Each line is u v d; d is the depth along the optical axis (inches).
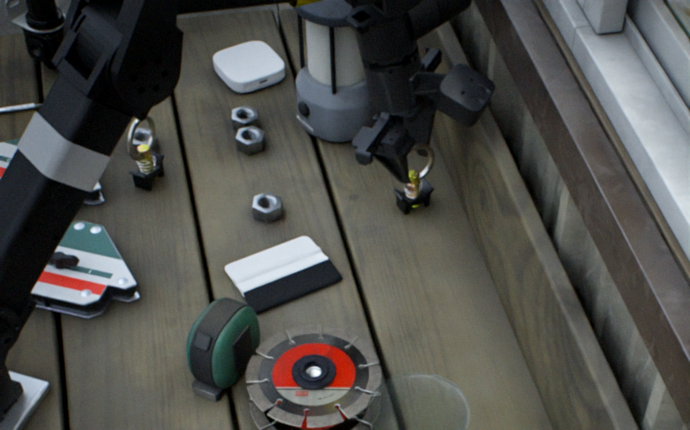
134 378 42.67
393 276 46.94
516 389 43.51
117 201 48.75
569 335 38.37
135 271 46.19
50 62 53.49
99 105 35.03
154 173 49.13
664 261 32.91
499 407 42.89
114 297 45.04
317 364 41.19
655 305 32.10
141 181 48.96
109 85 34.61
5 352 38.17
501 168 43.14
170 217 48.33
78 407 41.64
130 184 49.48
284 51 56.50
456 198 50.25
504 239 44.10
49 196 35.95
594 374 36.88
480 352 44.59
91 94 34.49
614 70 36.97
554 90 37.80
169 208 48.67
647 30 37.28
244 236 47.91
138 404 41.90
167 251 47.03
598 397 36.59
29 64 54.46
